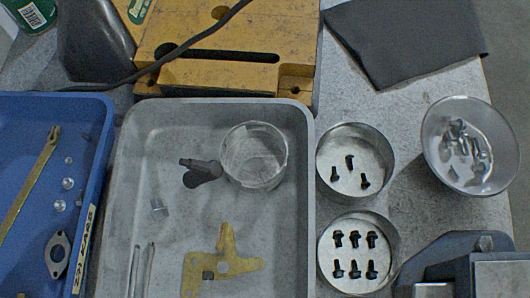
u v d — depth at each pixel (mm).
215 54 384
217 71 365
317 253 303
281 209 353
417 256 317
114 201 321
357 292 320
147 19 393
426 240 338
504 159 339
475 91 402
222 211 354
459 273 238
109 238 308
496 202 349
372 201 356
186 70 367
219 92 364
